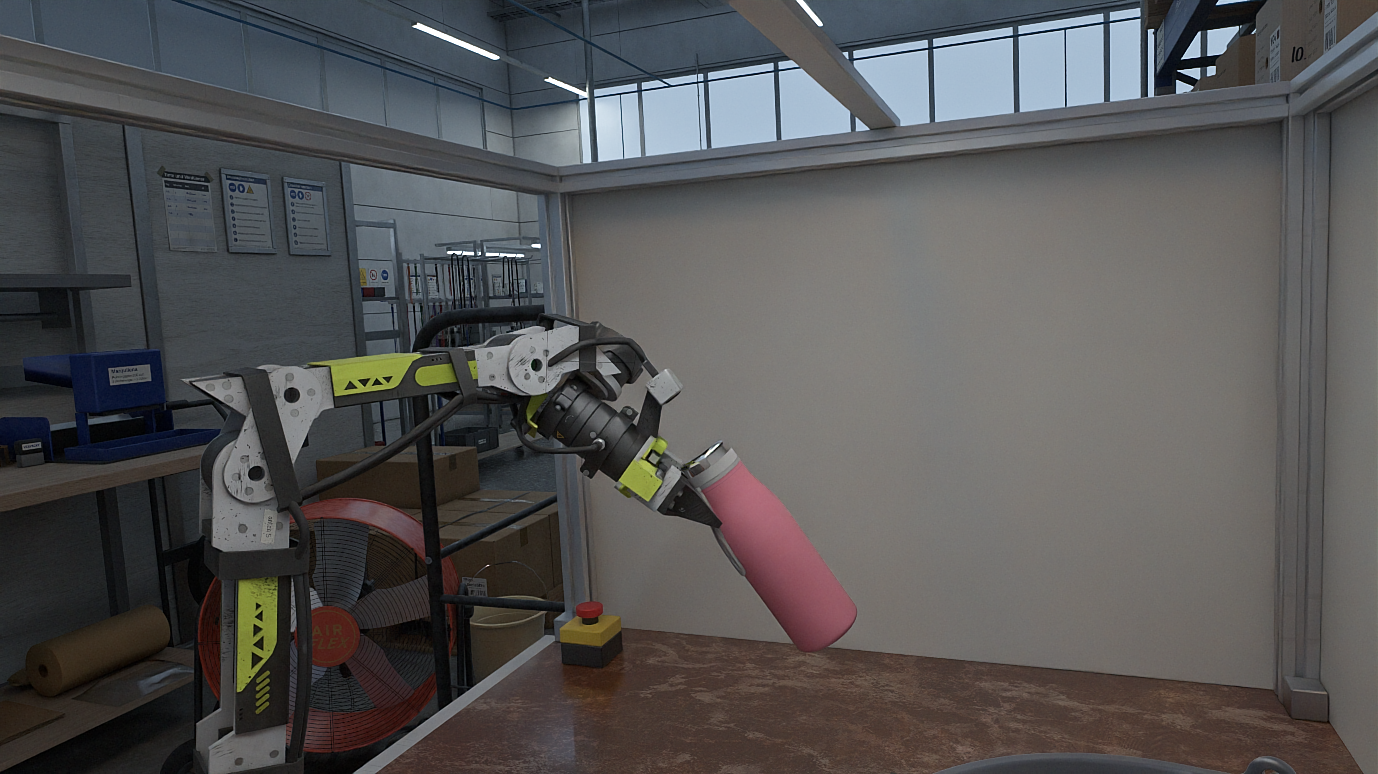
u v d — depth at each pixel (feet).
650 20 40.802
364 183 34.315
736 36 39.448
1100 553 3.844
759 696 3.846
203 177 11.574
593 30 41.869
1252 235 3.511
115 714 8.261
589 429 2.761
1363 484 2.990
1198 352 3.624
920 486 4.091
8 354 9.365
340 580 8.111
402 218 36.340
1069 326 3.788
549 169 4.360
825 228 4.116
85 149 10.147
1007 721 3.514
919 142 3.827
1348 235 3.106
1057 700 3.668
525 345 2.626
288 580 2.265
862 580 4.239
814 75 2.855
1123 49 34.242
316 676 8.083
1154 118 3.475
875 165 4.003
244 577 2.190
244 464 2.185
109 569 10.038
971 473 4.002
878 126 3.808
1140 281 3.672
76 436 8.720
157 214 10.967
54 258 9.814
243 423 2.371
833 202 4.090
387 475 12.571
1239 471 3.619
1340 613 3.239
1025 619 3.988
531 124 43.595
